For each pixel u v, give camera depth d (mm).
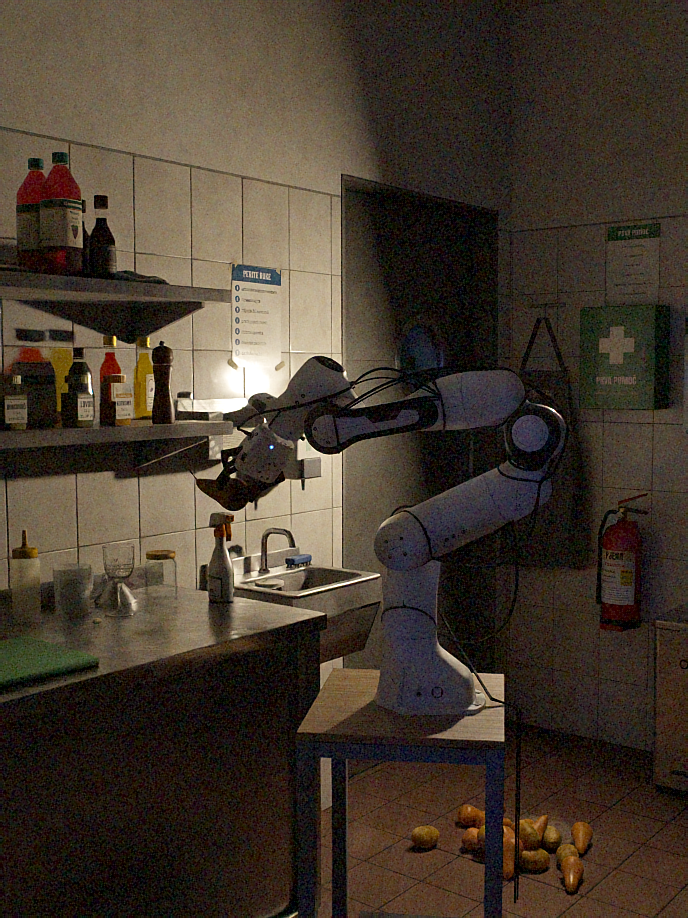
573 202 4089
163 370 2540
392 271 3833
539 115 4154
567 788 3686
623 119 3938
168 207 2854
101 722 2060
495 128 4143
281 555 3259
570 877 2949
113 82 2688
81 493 2676
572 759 3967
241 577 3074
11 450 2509
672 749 3585
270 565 3222
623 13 3909
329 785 3525
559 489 4132
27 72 2489
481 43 4035
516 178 4237
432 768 3886
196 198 2932
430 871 3071
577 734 4230
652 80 3858
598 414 4084
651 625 4003
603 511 4097
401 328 3893
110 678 2014
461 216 4171
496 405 2006
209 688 2287
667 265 3871
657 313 3782
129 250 2757
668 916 2798
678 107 3804
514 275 4273
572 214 4095
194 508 2984
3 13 2430
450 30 3867
